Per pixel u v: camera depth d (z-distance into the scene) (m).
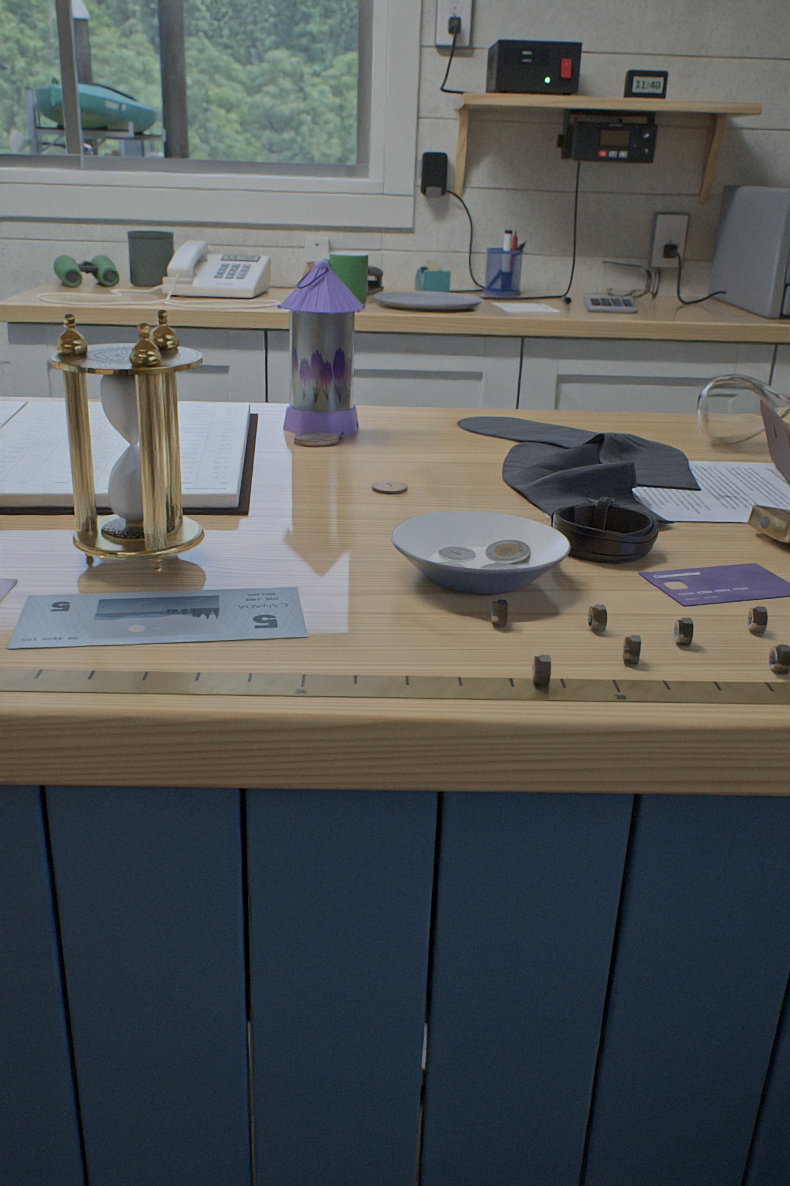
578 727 0.474
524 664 0.526
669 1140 0.617
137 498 0.619
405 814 0.526
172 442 0.646
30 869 0.534
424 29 2.223
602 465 0.780
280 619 0.568
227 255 2.252
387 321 1.983
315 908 0.547
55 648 0.528
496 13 2.214
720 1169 0.627
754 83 2.275
